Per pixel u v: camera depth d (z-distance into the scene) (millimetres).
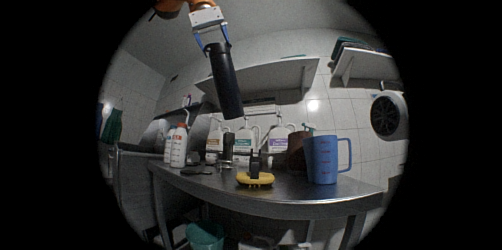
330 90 655
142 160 346
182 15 679
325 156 230
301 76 603
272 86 746
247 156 593
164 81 1773
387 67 330
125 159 260
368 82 538
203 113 836
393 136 125
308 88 718
